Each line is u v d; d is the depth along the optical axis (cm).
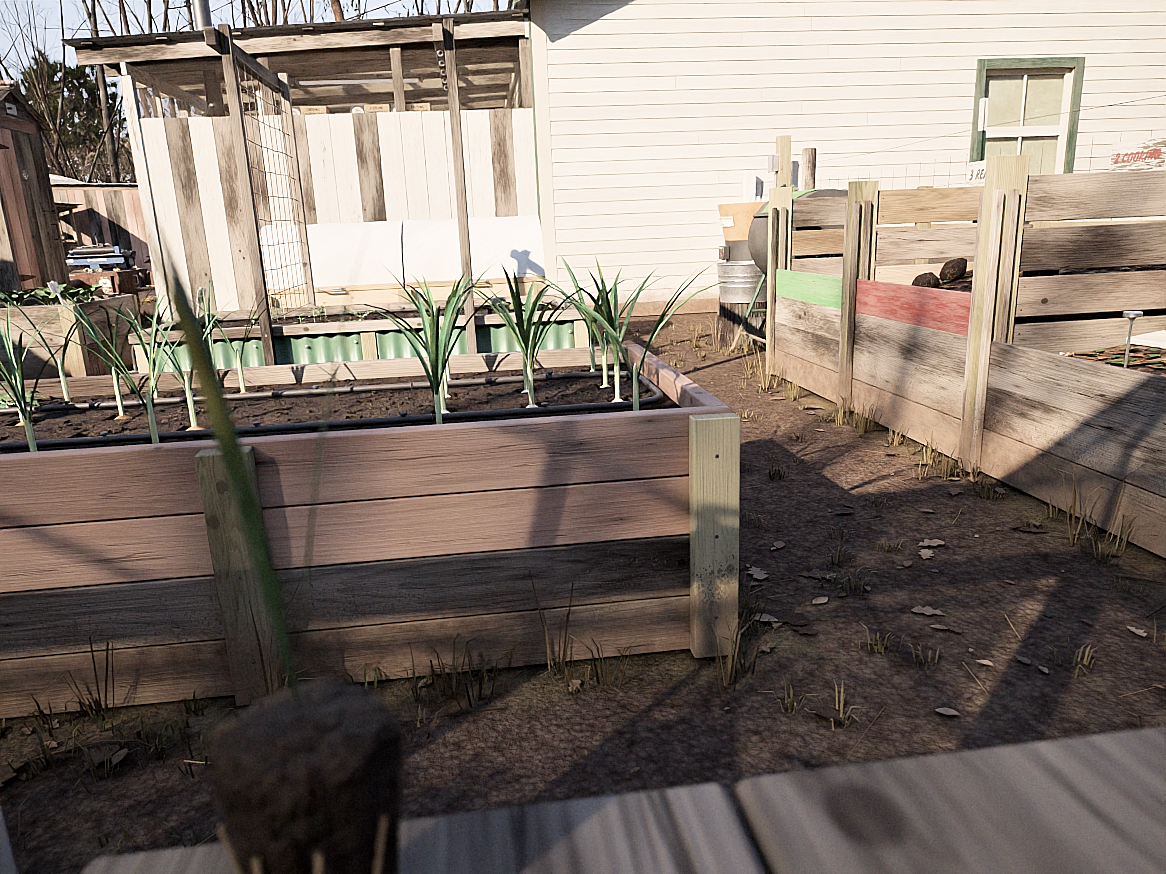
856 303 347.8
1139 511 203.8
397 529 151.9
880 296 326.7
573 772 131.4
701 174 749.2
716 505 154.6
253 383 227.7
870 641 167.4
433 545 153.6
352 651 157.0
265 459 145.6
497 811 18.2
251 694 152.3
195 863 17.0
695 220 758.5
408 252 532.7
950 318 279.5
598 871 16.4
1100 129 785.1
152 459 143.1
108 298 558.3
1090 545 210.2
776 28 725.2
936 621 174.6
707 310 781.0
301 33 679.0
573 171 734.0
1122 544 205.6
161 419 189.1
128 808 127.1
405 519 151.7
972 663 157.9
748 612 182.3
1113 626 169.4
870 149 762.3
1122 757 19.1
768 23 723.6
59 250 793.5
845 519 235.7
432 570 154.8
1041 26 753.7
